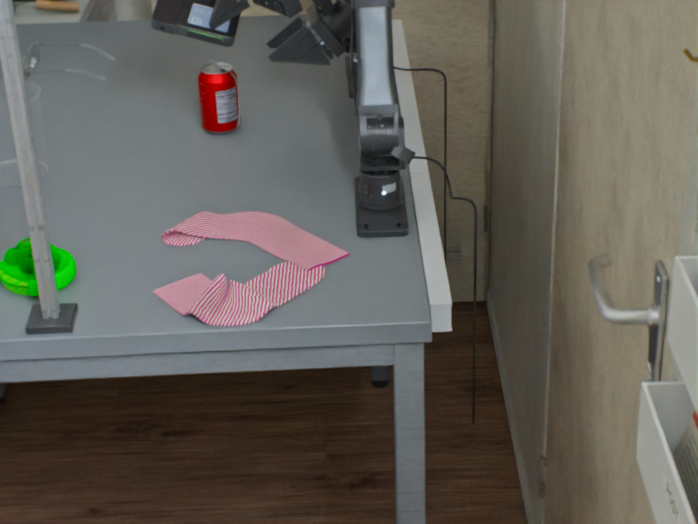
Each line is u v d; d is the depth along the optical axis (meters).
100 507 2.982
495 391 3.302
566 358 2.300
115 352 1.876
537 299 2.669
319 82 2.609
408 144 2.365
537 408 2.728
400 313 1.887
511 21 2.958
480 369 3.384
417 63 3.324
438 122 3.397
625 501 1.829
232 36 2.146
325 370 3.402
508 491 2.982
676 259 1.239
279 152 2.347
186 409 3.280
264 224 2.116
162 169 2.303
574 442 2.247
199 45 2.796
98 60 2.740
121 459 3.123
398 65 2.678
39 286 1.859
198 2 2.195
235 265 2.016
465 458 3.084
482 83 3.350
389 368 3.400
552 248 2.402
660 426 1.247
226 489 3.018
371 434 3.171
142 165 2.319
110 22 2.927
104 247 2.077
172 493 3.013
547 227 2.497
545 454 2.607
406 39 3.296
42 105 2.553
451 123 3.398
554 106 2.316
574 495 2.269
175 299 1.931
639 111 1.655
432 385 3.332
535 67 2.594
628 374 1.775
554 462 2.491
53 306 1.874
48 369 1.897
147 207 2.186
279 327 1.866
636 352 1.719
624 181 1.758
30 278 1.952
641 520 1.729
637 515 1.753
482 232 3.541
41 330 1.868
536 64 2.579
